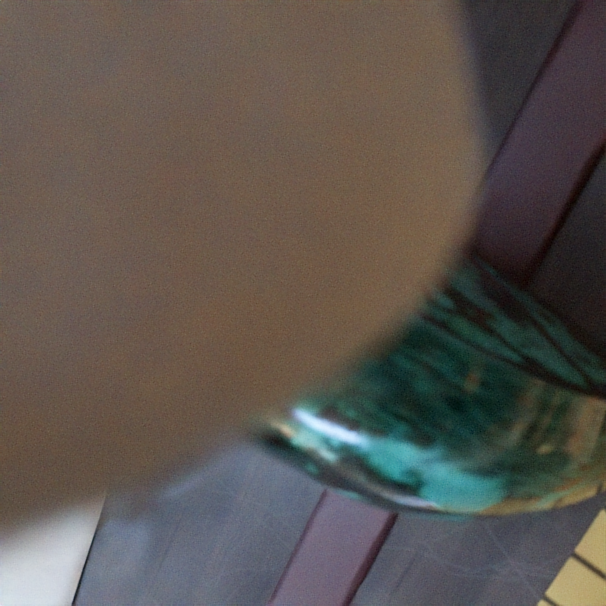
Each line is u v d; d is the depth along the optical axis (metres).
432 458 0.096
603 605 0.138
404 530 0.156
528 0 0.131
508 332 0.102
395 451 0.096
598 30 0.126
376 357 0.091
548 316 0.121
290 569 0.171
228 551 0.180
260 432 0.102
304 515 0.168
